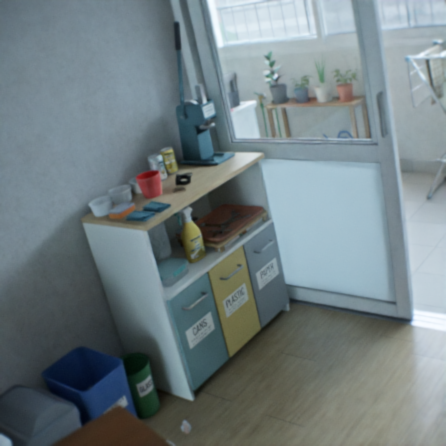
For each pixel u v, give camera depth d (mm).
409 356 2763
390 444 2306
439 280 3279
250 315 3057
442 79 4065
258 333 3207
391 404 2508
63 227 2671
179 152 3168
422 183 4508
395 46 4390
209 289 2805
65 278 2703
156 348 2803
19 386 2505
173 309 2640
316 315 3242
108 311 2907
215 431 2595
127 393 2588
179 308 2667
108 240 2665
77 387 2744
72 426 2378
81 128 2693
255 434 2527
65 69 2596
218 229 3009
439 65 4012
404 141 4685
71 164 2672
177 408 2787
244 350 3095
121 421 1176
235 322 2971
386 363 2757
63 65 2586
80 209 2732
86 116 2706
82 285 2777
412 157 4701
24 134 2478
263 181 3067
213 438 2557
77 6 2604
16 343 2536
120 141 2868
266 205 3111
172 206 2603
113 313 2896
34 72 2482
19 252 2513
